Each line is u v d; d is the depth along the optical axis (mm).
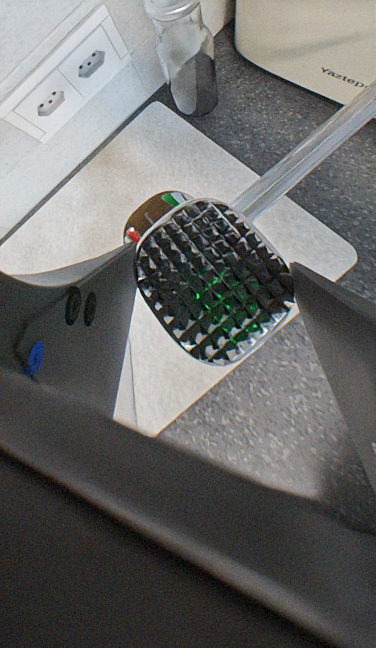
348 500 177
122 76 327
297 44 249
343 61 226
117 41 275
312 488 185
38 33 229
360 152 252
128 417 236
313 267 231
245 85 332
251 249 102
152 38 314
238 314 97
